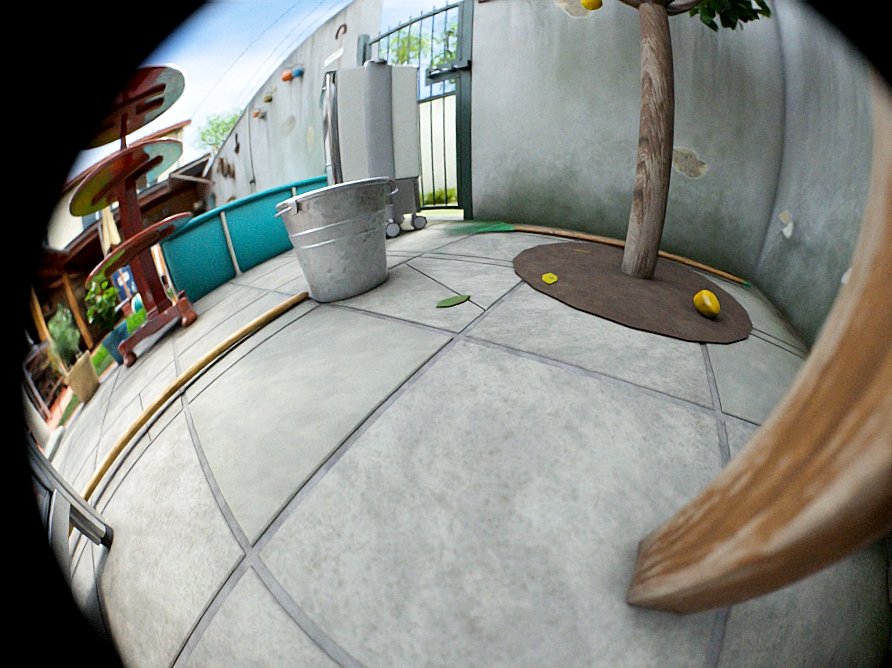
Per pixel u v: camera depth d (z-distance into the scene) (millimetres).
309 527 184
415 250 853
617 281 621
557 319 465
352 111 600
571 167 998
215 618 82
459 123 1023
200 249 718
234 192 2124
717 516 97
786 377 362
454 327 438
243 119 1211
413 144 842
